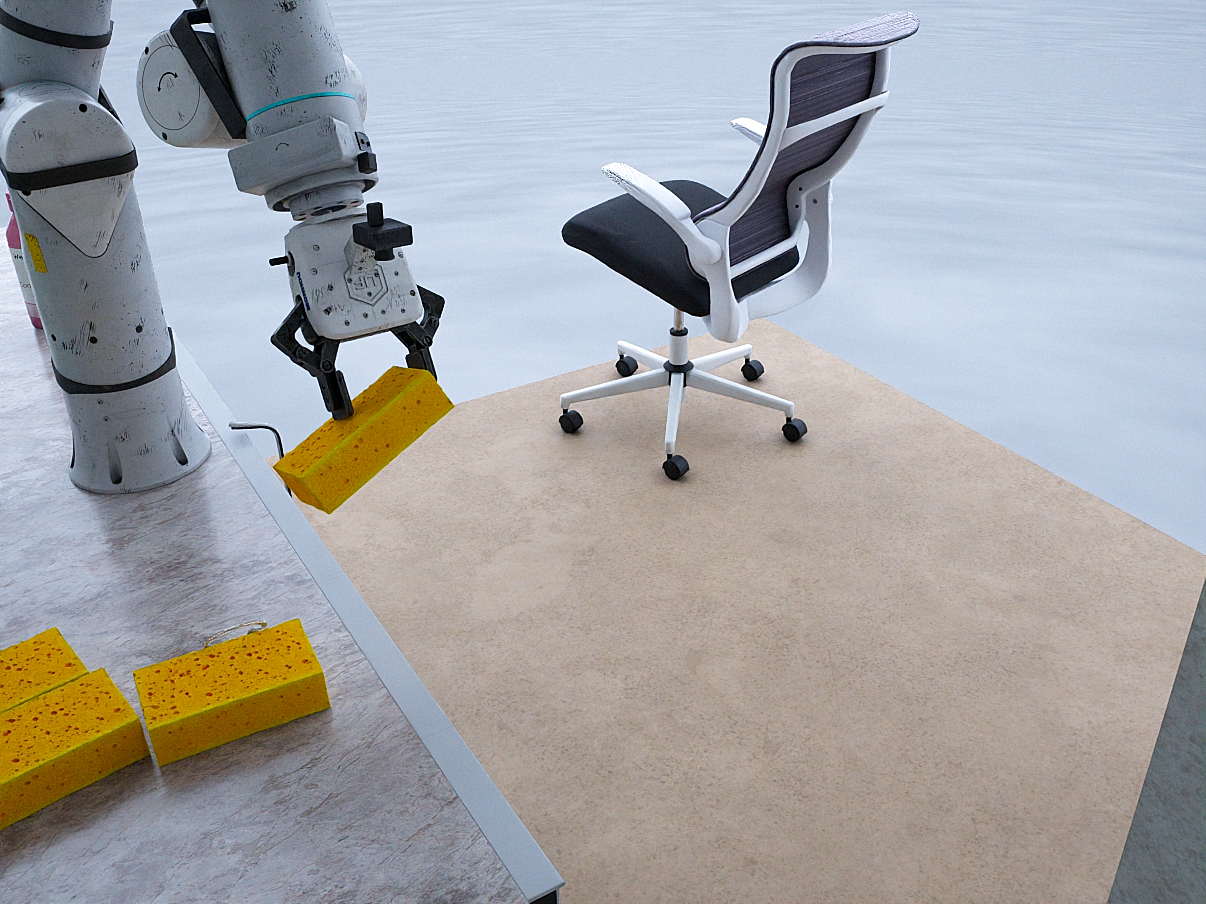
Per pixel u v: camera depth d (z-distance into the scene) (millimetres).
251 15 923
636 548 2642
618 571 2566
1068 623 2365
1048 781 1993
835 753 2066
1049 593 2454
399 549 2663
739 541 2655
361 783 884
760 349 3556
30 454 1349
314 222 950
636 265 2753
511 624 2412
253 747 921
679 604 2456
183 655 960
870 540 2645
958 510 2743
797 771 2031
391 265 985
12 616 1078
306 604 1083
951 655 2289
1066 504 2753
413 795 872
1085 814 1927
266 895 795
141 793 881
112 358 1207
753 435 3087
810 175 2835
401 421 954
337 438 944
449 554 2641
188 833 845
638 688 2230
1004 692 2192
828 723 2133
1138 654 2275
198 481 1285
